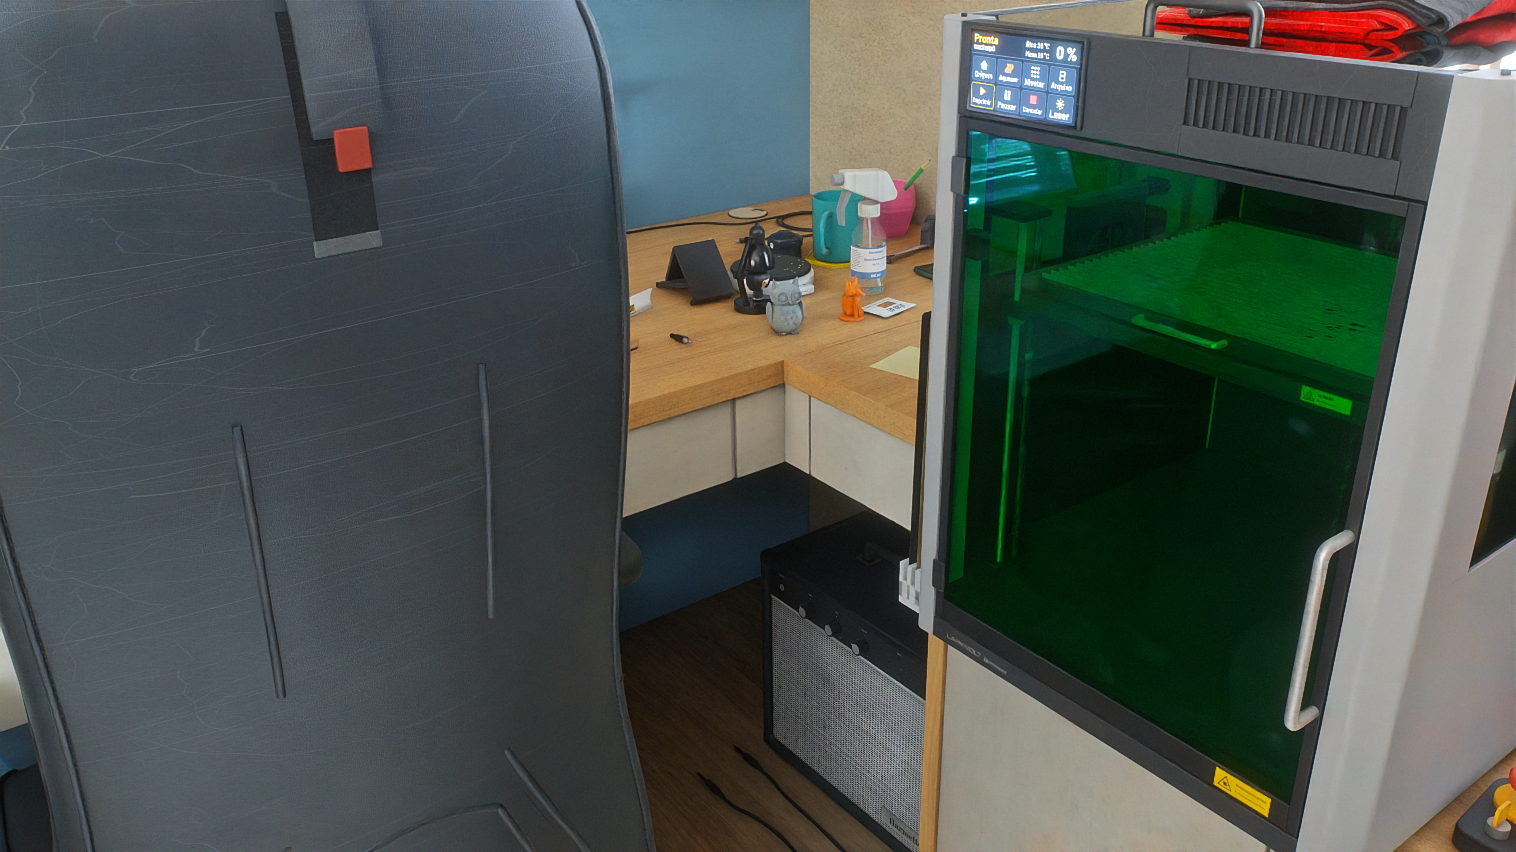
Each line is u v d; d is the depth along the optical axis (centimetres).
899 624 171.9
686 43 205.9
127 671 69.3
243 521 68.2
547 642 88.8
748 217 215.3
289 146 62.0
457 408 73.5
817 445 153.4
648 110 205.6
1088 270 116.5
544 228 73.3
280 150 61.8
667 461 148.2
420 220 67.5
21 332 58.7
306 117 62.0
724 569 249.5
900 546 191.6
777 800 194.4
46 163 56.5
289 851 81.9
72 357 60.1
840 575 184.0
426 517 75.5
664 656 230.5
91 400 61.3
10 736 175.4
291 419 67.2
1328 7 92.0
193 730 73.4
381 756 82.6
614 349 81.6
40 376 59.8
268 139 61.3
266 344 64.7
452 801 88.8
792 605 188.4
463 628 81.8
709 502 241.3
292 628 73.3
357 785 82.6
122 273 59.7
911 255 193.6
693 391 146.3
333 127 62.5
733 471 155.8
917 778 173.9
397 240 67.0
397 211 66.5
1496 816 98.9
